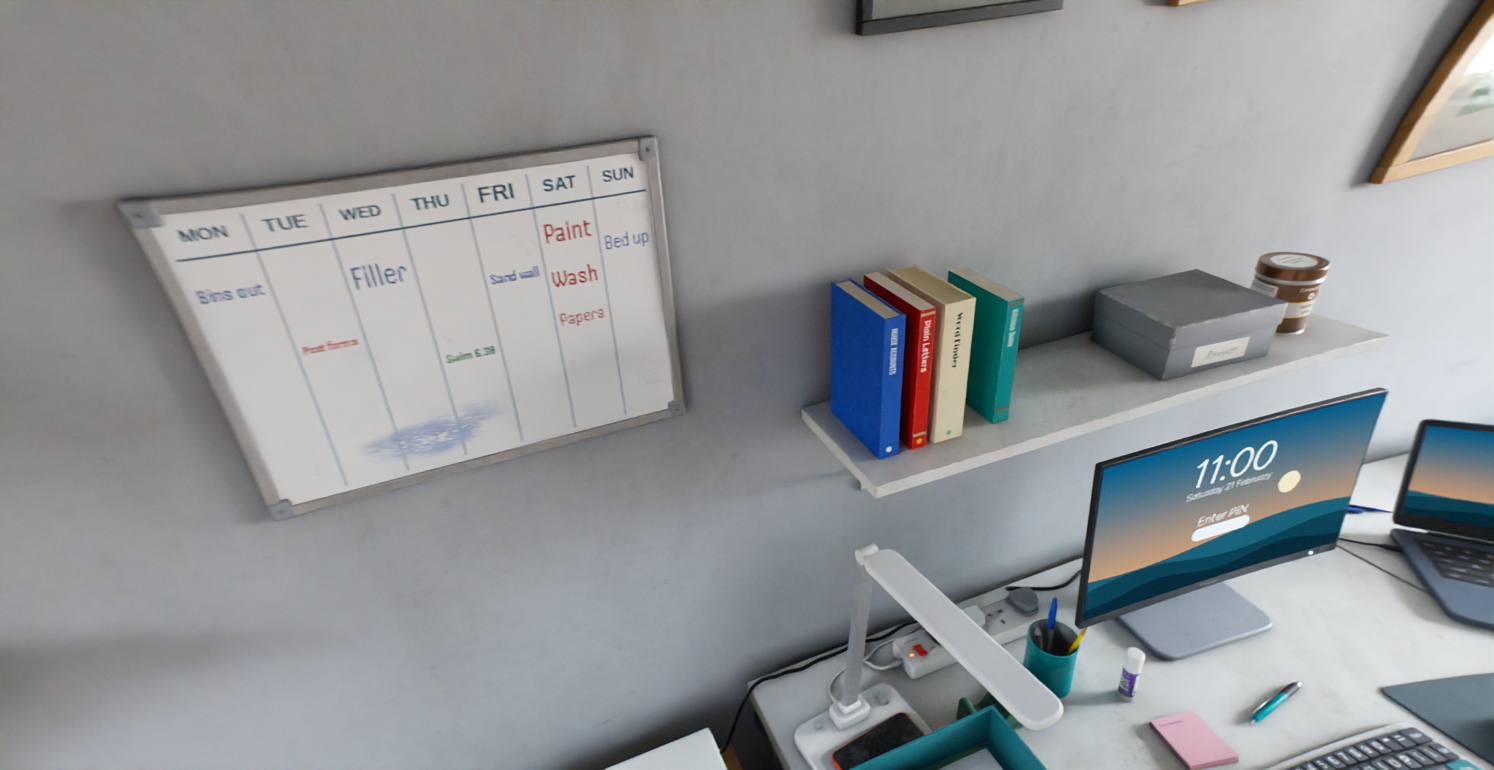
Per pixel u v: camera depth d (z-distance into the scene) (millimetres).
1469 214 1561
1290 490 1359
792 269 1073
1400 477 1780
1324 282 1524
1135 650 1273
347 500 966
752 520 1253
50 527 876
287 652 1043
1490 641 1429
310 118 789
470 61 817
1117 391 1174
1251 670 1357
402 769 1205
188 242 791
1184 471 1252
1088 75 1116
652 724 1375
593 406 1040
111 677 974
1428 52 1333
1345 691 1330
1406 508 1613
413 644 1112
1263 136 1295
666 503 1171
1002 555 1542
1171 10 1120
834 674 1384
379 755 1176
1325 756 1221
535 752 1296
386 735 1165
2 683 937
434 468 994
